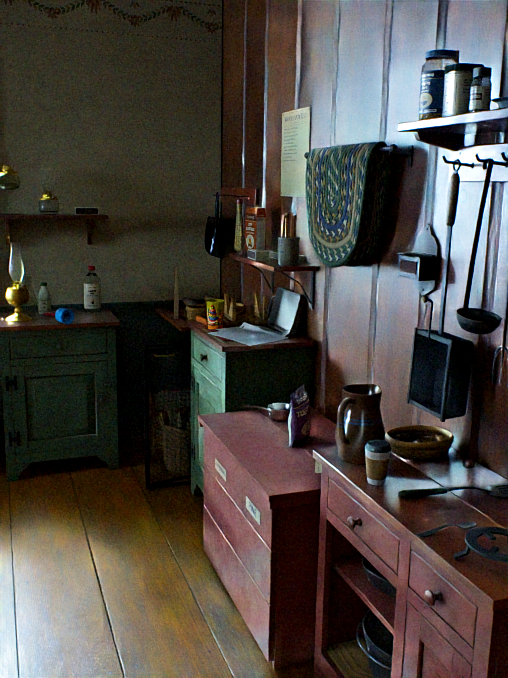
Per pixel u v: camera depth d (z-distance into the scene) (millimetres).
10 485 3535
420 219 2172
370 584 1965
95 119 3758
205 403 3147
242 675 2191
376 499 1723
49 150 3713
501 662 1373
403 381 2316
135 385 4125
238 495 2400
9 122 3621
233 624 2444
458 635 1449
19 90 3607
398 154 2181
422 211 2160
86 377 3609
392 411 2393
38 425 3569
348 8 2528
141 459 3898
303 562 2174
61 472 3704
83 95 3714
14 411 3514
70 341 3538
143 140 3864
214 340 2902
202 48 3873
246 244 3306
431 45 2070
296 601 2194
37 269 3812
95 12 3654
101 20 3671
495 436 1894
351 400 1889
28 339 3467
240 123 3682
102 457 3716
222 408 2900
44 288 3726
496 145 1763
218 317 3104
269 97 3285
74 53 3659
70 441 3641
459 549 1490
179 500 3399
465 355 1872
